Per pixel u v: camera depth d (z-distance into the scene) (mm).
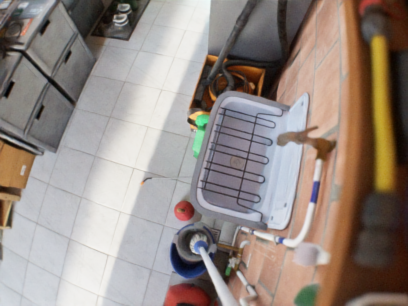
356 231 180
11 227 1487
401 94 195
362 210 184
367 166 195
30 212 1533
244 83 1402
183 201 1555
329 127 593
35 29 1078
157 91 1789
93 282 1426
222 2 1030
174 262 1300
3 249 1445
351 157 206
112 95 1778
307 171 679
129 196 1587
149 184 1611
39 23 1089
